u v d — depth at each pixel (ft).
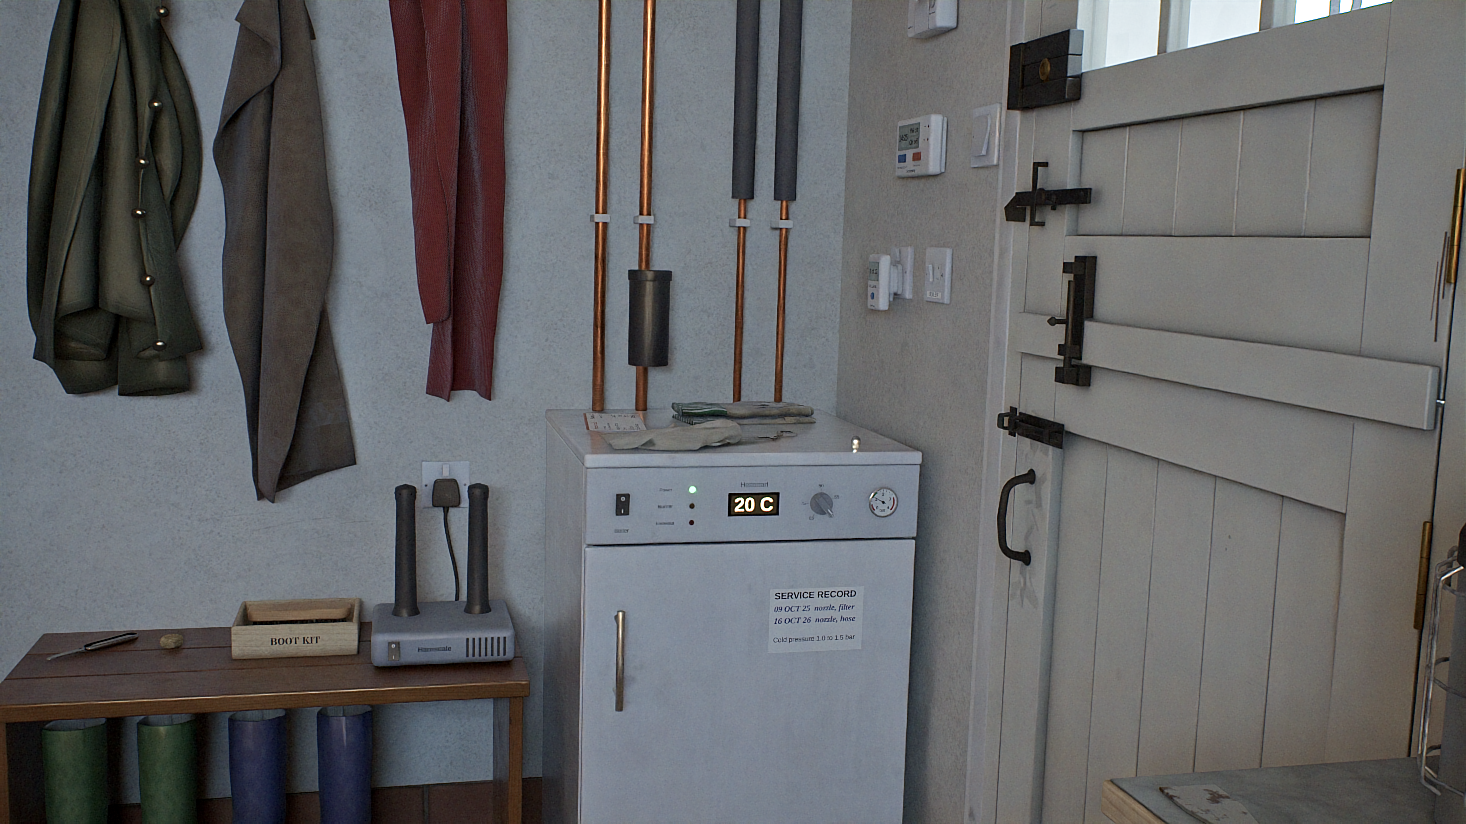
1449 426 3.586
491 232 7.710
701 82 8.187
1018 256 6.061
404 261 7.922
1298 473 4.188
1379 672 3.844
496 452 8.196
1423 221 3.675
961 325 6.750
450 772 8.387
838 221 8.498
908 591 6.985
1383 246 3.824
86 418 7.640
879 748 7.063
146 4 7.097
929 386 7.153
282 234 7.305
